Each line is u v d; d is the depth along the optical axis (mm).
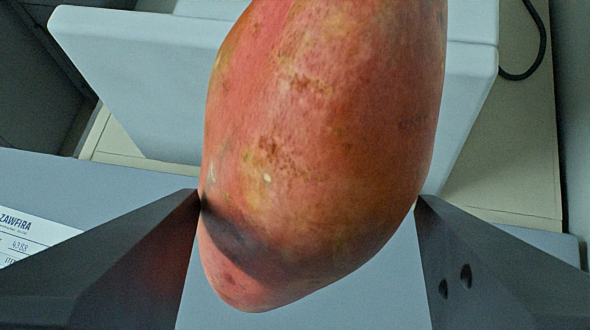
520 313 85
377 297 467
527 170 558
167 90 441
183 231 155
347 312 463
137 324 115
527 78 619
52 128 1419
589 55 544
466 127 398
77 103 1520
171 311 143
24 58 1269
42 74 1345
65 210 541
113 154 615
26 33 1263
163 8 452
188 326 469
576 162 539
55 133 1435
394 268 480
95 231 121
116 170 561
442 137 418
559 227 523
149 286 123
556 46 655
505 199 543
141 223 129
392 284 472
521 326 84
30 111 1319
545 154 566
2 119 1223
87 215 536
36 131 1353
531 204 538
